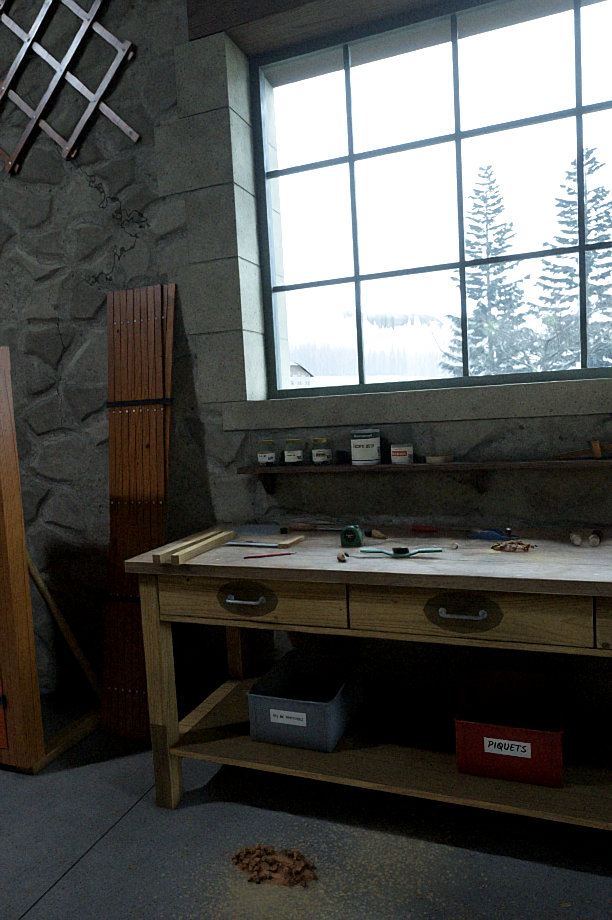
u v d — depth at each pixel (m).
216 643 2.817
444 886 1.748
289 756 2.051
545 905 1.663
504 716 2.166
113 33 2.714
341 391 2.723
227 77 2.543
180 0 2.586
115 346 2.791
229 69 2.561
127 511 2.719
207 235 2.639
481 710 2.217
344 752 2.057
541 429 2.239
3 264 3.053
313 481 2.574
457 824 2.002
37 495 3.112
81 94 2.801
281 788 2.246
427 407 2.373
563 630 1.645
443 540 2.134
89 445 2.968
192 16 2.565
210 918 1.682
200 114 2.602
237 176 2.607
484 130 2.432
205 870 1.861
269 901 1.729
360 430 2.443
